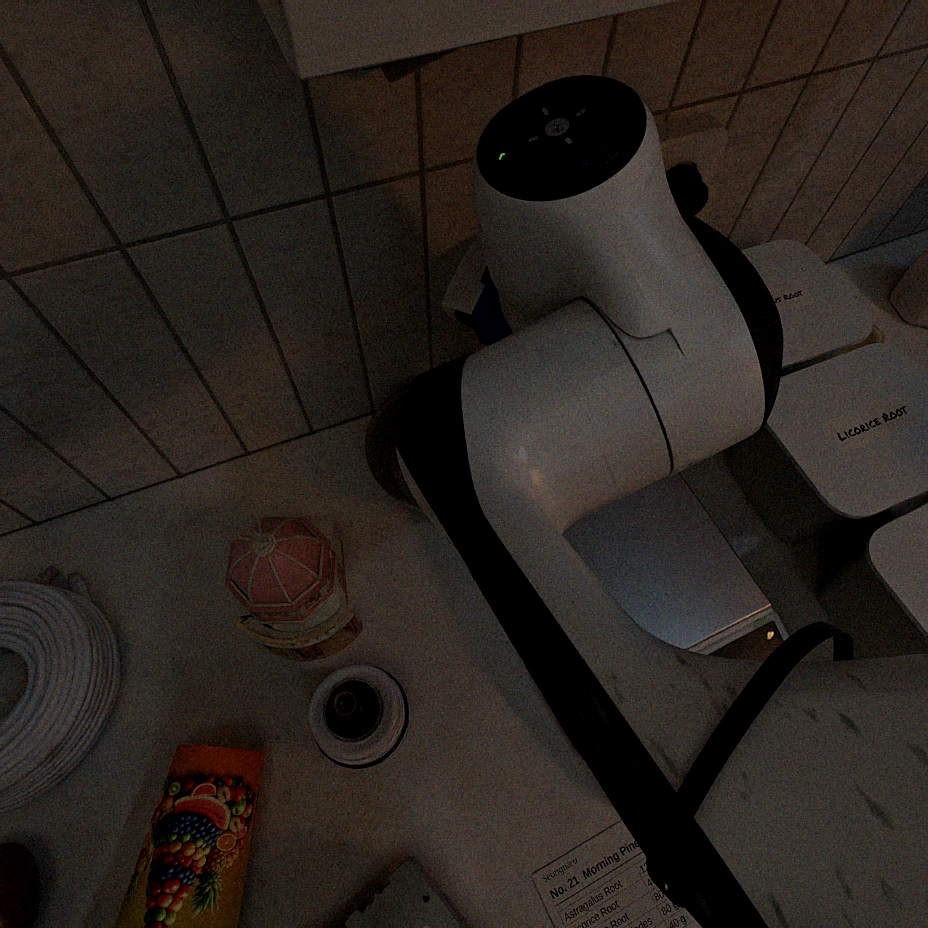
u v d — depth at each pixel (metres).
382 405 0.598
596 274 0.247
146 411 0.514
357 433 0.638
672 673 0.162
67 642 0.476
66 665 0.469
